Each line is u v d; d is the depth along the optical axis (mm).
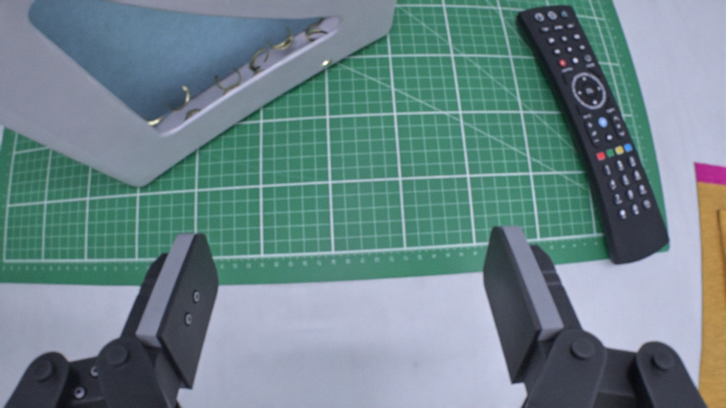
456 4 339
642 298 301
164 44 236
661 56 341
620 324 297
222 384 286
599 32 339
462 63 328
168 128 307
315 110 319
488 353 293
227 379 287
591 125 297
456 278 302
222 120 290
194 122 268
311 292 299
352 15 266
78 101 174
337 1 241
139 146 248
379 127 318
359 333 295
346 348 293
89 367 79
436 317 297
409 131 317
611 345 294
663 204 312
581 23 340
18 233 299
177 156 293
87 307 293
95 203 305
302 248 302
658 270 305
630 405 74
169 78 269
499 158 315
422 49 330
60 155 311
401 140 316
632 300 300
